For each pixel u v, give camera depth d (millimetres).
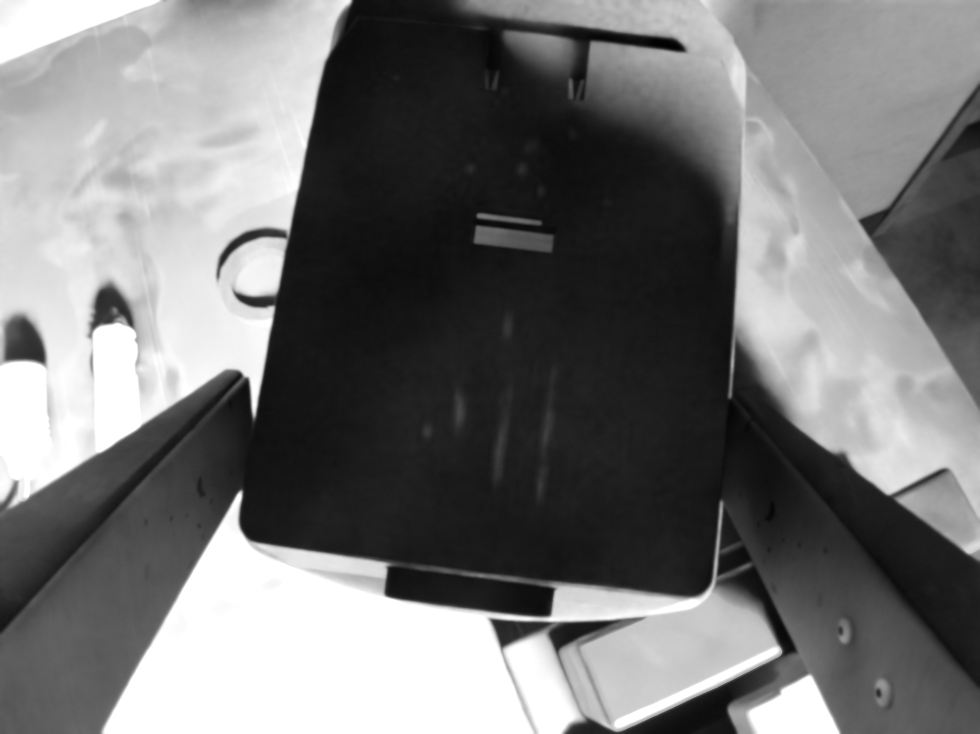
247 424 112
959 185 1472
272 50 447
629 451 94
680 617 220
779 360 359
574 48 112
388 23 105
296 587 323
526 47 104
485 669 308
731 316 97
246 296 379
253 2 465
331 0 462
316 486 93
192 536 91
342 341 97
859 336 363
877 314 367
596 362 96
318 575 118
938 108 1047
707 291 98
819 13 749
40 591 58
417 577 95
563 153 101
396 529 92
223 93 434
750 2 698
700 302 98
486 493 93
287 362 96
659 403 95
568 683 291
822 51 814
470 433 94
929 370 355
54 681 58
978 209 1448
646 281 98
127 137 424
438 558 92
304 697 305
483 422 95
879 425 344
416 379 96
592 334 97
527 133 102
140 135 424
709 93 103
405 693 305
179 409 96
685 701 287
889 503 79
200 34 455
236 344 369
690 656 215
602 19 113
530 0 114
